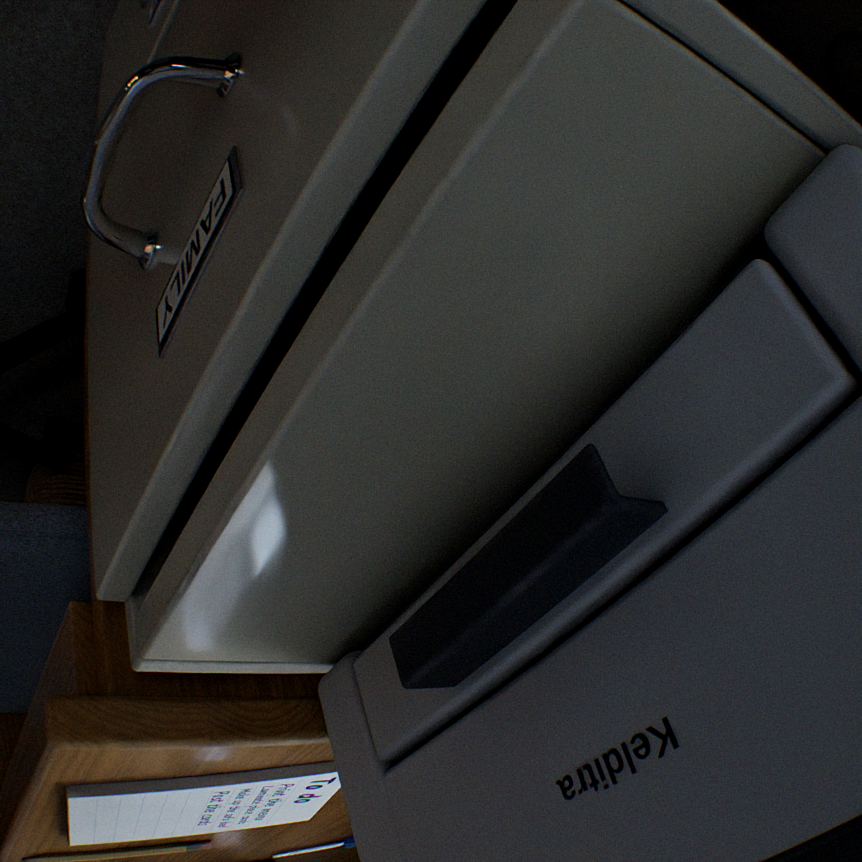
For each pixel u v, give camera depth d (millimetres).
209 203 307
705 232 257
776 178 246
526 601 284
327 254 497
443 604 307
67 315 990
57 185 915
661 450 267
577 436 319
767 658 227
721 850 226
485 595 288
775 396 234
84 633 461
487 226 230
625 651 271
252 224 270
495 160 212
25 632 803
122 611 454
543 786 291
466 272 242
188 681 450
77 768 395
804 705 214
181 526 445
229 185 290
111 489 378
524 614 293
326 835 678
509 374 287
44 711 376
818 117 229
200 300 303
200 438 312
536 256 245
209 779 451
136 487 341
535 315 266
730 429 246
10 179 885
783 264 243
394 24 209
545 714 297
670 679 254
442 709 341
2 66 772
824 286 226
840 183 224
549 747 292
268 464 287
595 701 278
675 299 280
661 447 267
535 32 191
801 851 204
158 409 328
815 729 210
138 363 367
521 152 213
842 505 215
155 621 360
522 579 274
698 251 264
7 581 727
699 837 233
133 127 488
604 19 186
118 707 395
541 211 231
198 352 296
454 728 338
